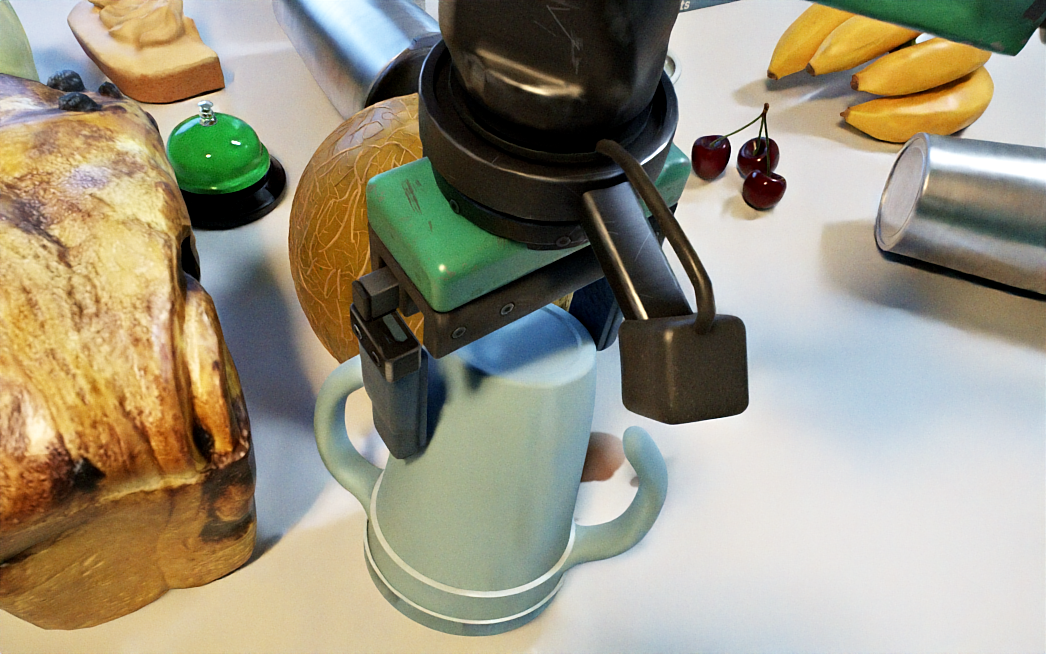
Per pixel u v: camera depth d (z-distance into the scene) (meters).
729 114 0.594
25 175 0.259
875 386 0.422
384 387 0.216
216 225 0.449
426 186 0.184
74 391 0.219
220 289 0.421
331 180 0.348
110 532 0.254
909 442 0.398
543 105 0.149
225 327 0.403
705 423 0.393
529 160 0.163
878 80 0.563
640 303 0.152
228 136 0.439
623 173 0.160
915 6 0.114
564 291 0.211
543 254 0.188
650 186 0.145
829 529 0.359
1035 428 0.413
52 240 0.242
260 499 0.340
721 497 0.365
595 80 0.146
